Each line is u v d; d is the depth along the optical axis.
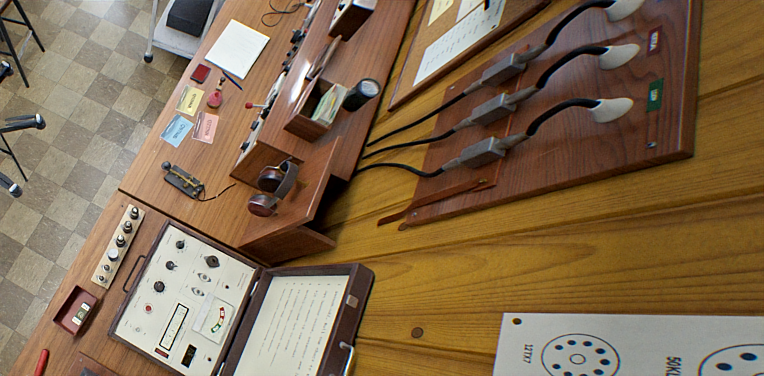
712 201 0.317
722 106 0.343
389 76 1.100
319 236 0.847
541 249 0.432
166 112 1.374
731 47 0.357
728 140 0.325
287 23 1.504
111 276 1.139
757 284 0.272
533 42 0.589
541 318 0.393
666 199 0.346
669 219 0.340
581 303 0.369
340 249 0.867
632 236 0.357
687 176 0.340
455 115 0.685
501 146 0.520
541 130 0.494
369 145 0.977
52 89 2.286
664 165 0.360
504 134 0.546
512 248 0.467
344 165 0.972
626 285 0.343
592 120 0.432
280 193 0.878
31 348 1.089
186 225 1.258
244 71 1.418
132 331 1.003
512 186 0.494
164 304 1.025
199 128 1.351
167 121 1.362
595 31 0.492
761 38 0.339
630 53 0.427
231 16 1.516
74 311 1.119
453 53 0.804
